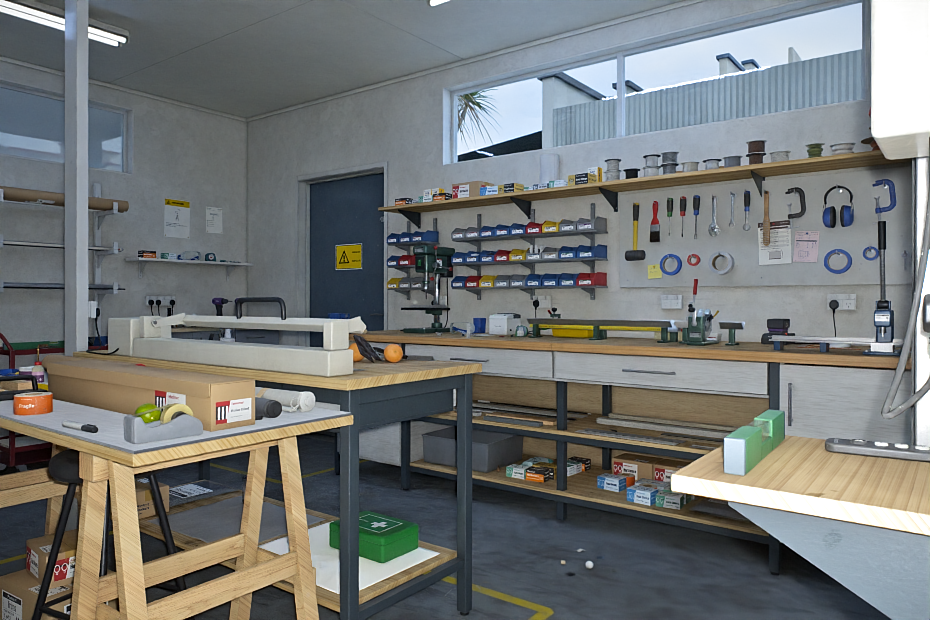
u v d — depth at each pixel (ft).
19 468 13.217
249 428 5.205
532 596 8.227
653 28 12.095
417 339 12.448
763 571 9.006
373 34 13.238
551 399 13.249
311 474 14.002
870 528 2.034
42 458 13.634
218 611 7.813
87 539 5.191
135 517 4.935
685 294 11.750
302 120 17.917
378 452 13.175
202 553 6.090
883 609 2.014
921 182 2.720
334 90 16.755
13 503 7.964
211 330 16.608
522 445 13.083
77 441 4.883
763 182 10.923
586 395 12.791
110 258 16.333
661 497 10.107
